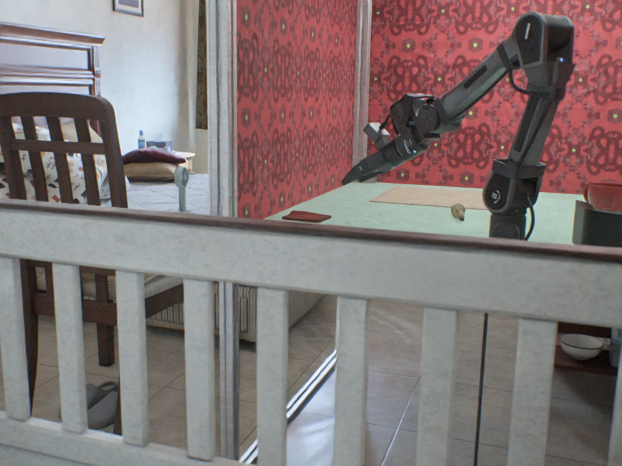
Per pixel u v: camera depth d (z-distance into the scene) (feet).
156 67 18.509
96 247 2.424
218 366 8.695
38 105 6.246
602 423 7.315
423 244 2.027
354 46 7.254
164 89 18.991
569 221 5.387
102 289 6.777
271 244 2.185
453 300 2.014
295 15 5.584
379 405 7.666
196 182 14.095
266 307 2.256
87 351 9.135
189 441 2.467
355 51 7.306
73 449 2.642
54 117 6.334
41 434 2.685
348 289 2.122
